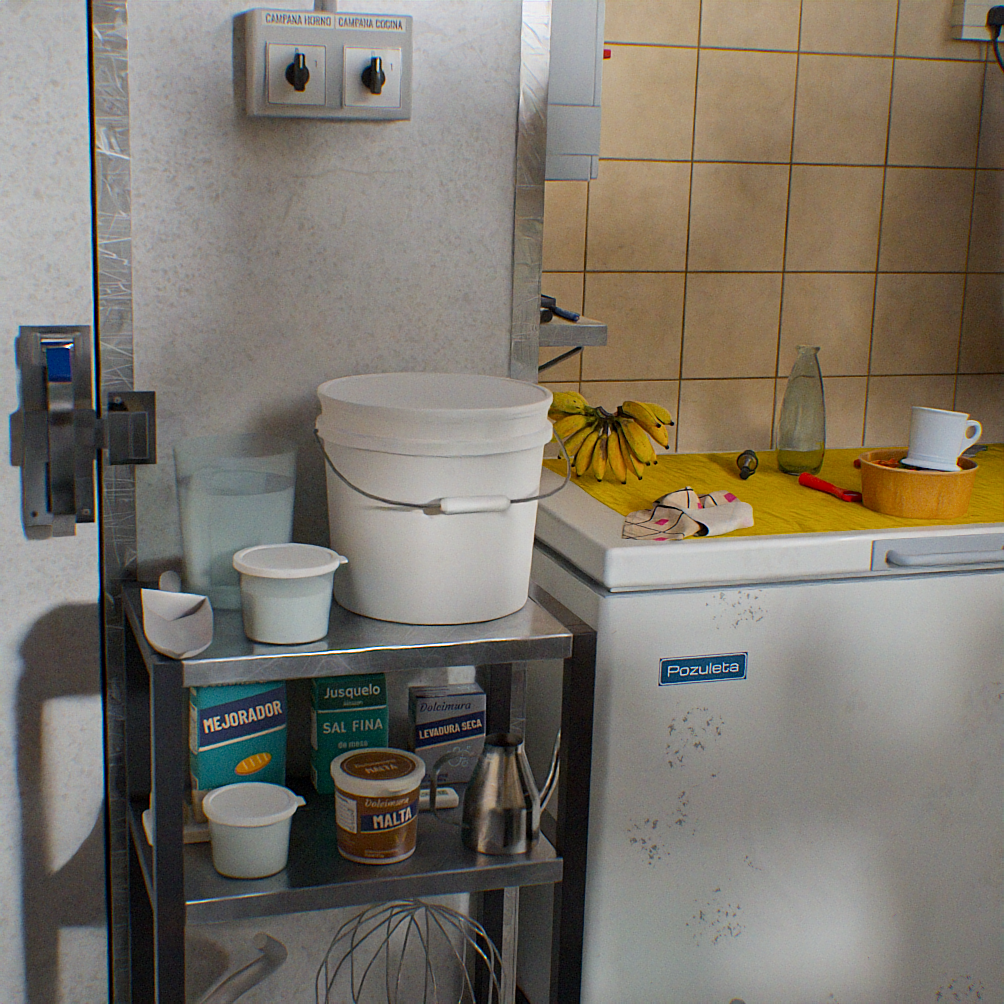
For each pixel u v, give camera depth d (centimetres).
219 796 189.6
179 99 193.2
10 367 193.4
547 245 293.7
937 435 252.8
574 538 243.0
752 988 255.8
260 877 186.9
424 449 182.5
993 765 261.0
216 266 198.8
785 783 249.4
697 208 301.2
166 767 176.5
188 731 210.5
